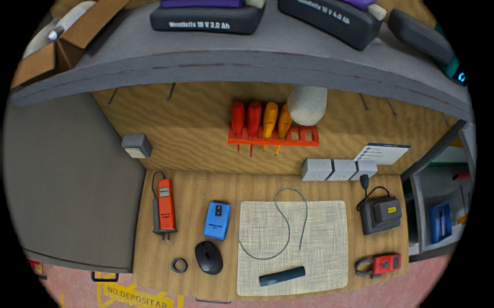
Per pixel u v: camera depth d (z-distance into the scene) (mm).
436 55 168
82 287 1220
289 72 171
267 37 190
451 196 657
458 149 596
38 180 272
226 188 789
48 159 307
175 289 605
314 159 684
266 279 612
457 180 695
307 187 787
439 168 739
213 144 637
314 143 511
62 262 302
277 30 198
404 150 610
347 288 587
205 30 191
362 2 143
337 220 719
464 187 668
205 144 638
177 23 186
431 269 1201
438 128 473
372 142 583
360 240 675
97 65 159
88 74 167
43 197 283
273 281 608
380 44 203
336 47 187
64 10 218
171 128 572
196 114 517
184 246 684
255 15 172
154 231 672
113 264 526
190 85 433
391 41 213
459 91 181
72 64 181
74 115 391
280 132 505
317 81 177
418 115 442
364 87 175
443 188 684
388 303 1141
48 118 300
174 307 1251
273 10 225
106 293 1237
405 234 662
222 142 625
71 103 374
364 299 1213
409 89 163
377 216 633
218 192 782
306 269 638
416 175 729
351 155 659
